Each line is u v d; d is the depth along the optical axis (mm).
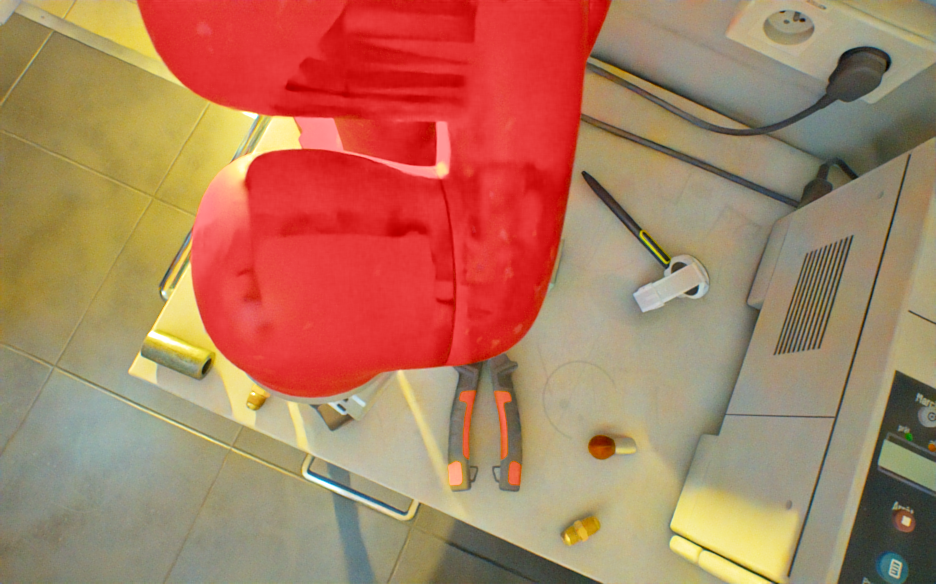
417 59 151
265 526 1309
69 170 1427
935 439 362
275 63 145
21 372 1323
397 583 1312
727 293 609
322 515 1325
